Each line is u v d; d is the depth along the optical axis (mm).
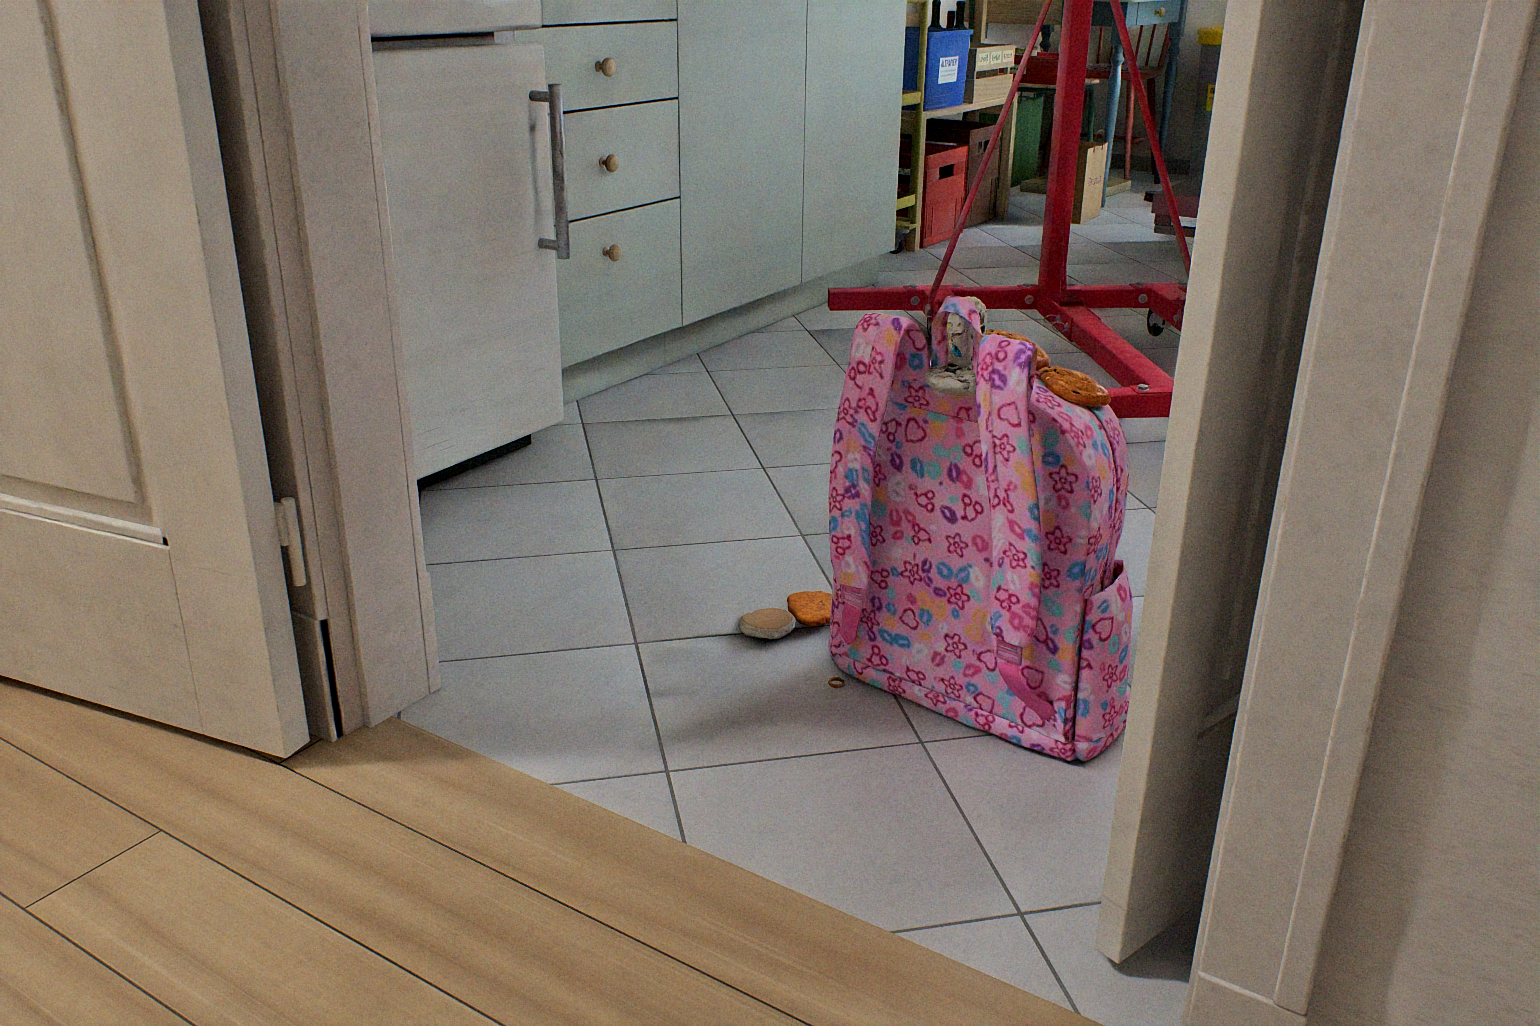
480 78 1990
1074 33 2799
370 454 1423
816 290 3374
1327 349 754
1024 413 1278
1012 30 5301
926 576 1495
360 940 1190
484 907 1233
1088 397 1374
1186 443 964
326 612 1435
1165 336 3167
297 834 1332
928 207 4066
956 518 1443
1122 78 5167
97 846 1311
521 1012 1111
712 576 1903
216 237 1222
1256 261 932
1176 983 1151
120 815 1359
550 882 1267
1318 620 810
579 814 1369
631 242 2604
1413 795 829
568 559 1951
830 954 1180
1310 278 1001
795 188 3083
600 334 2586
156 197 1209
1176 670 1049
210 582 1375
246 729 1441
